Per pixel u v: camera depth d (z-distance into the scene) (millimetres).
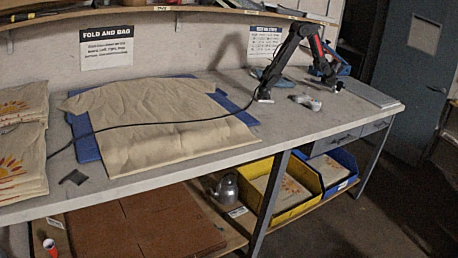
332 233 1753
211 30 1443
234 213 1573
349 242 1683
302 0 1672
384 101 1557
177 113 1012
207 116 1020
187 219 1412
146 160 759
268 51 1747
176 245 1252
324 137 1192
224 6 1132
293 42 1140
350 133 1343
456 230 1763
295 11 1350
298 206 1577
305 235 1724
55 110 953
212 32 1453
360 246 1651
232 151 866
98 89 1138
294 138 990
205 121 984
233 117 1044
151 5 971
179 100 1115
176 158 784
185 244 1266
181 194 1573
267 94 1238
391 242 1680
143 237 1257
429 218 1914
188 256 1218
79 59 1112
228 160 836
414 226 1828
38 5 730
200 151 832
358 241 1692
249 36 1603
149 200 1490
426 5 1962
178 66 1450
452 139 2437
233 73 1573
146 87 1202
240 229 1472
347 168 2042
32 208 524
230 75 1533
